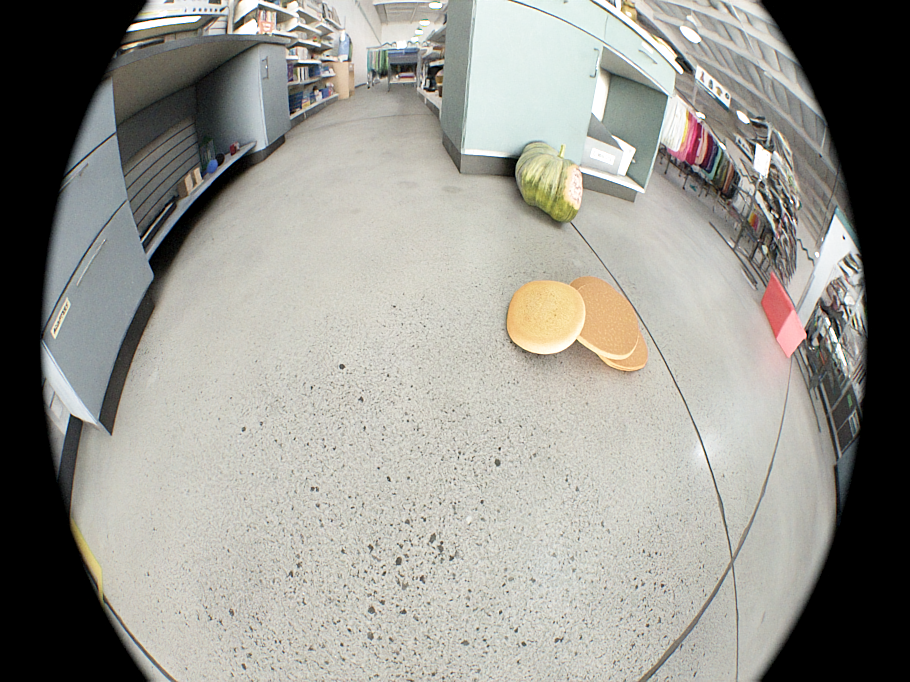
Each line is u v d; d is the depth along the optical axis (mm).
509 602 248
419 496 327
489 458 366
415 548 285
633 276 703
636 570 252
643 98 879
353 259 611
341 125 1803
